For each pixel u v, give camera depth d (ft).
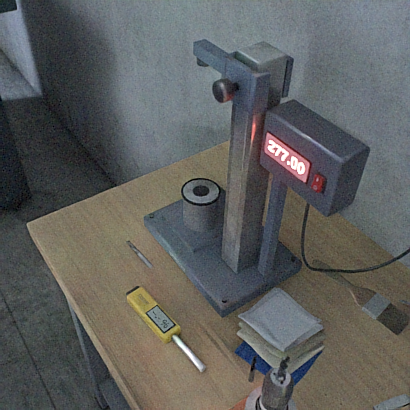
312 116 2.114
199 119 4.748
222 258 3.048
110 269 3.103
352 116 3.064
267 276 2.962
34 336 5.850
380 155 2.996
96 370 4.633
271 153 2.240
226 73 2.137
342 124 3.164
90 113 7.636
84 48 6.709
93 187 7.907
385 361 2.660
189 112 4.865
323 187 2.015
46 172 8.171
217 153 4.046
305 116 2.113
